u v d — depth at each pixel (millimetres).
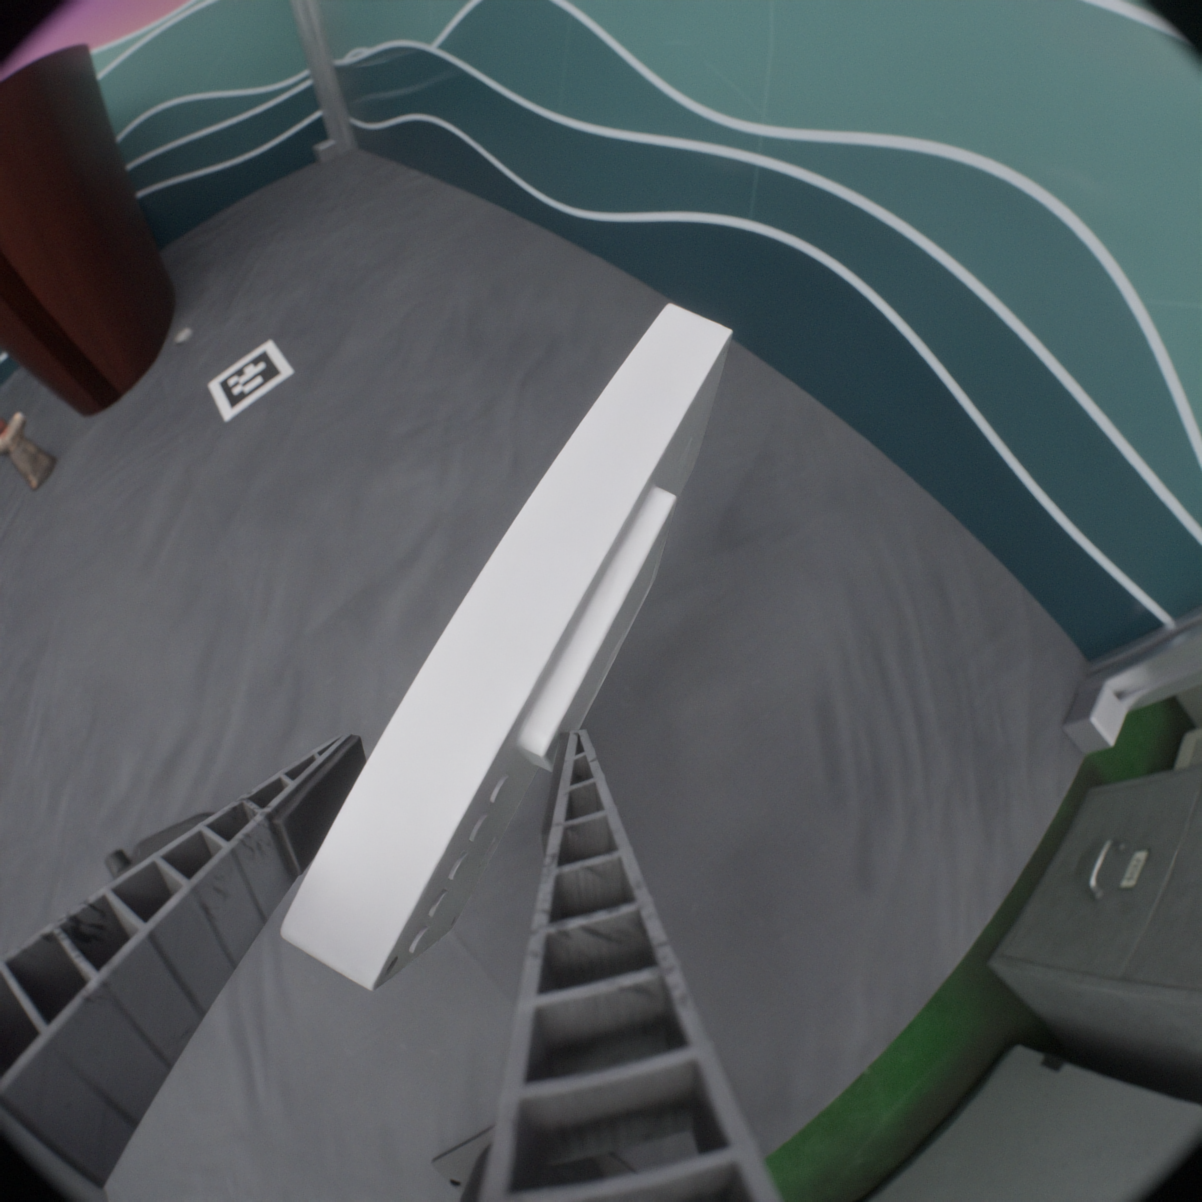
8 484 339
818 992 202
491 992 205
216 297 426
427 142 459
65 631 274
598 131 304
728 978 207
